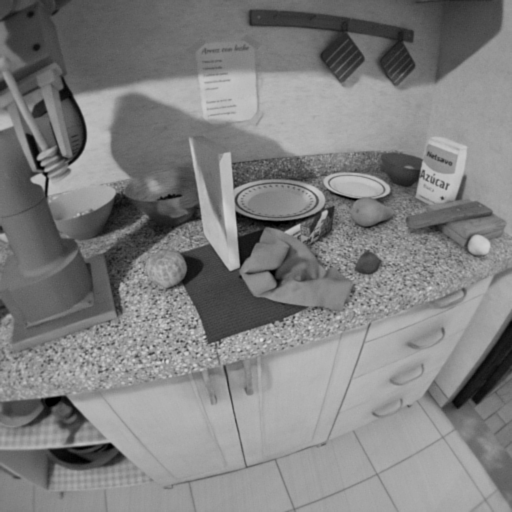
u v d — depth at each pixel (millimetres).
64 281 397
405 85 855
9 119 560
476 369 976
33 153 193
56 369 348
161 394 505
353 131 893
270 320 437
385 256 568
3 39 153
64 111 362
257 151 837
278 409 674
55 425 623
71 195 667
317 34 698
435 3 713
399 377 825
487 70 671
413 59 810
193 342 404
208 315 445
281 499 854
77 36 525
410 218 584
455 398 1098
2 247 609
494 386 1013
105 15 523
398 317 616
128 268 543
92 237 635
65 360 363
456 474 849
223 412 605
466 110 792
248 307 461
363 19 702
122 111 661
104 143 686
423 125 959
